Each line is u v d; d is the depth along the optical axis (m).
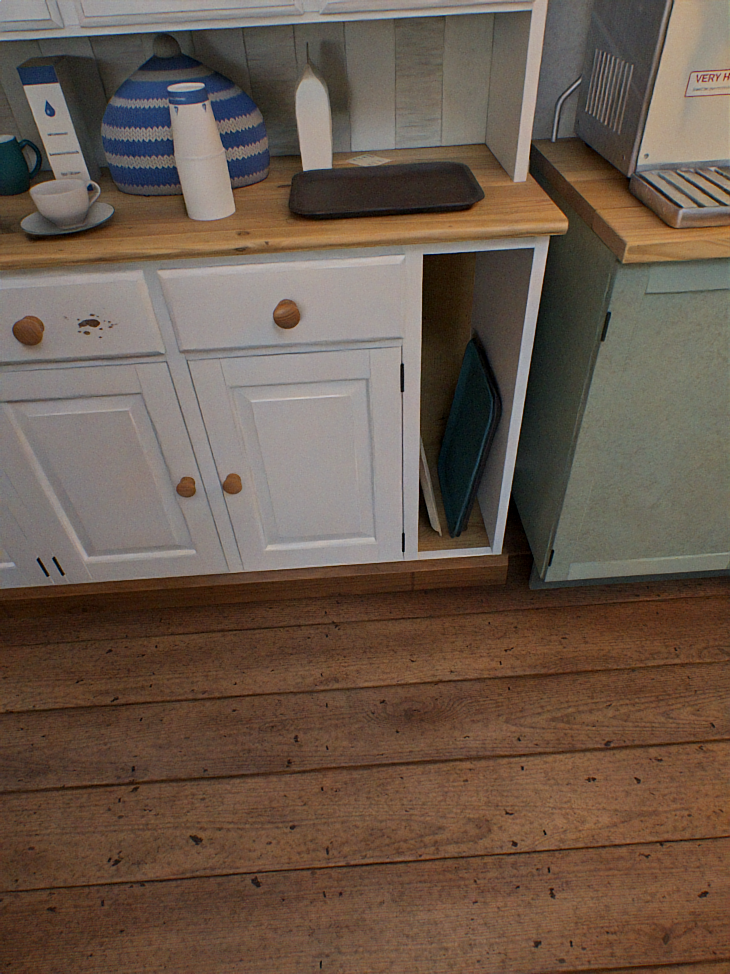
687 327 1.011
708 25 0.901
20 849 1.158
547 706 1.323
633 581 1.551
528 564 1.614
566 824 1.151
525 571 1.597
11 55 1.153
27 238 0.998
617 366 1.046
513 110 1.076
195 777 1.249
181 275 0.992
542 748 1.258
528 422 1.462
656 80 0.944
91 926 1.063
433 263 1.471
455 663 1.408
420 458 1.370
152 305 1.033
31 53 1.152
